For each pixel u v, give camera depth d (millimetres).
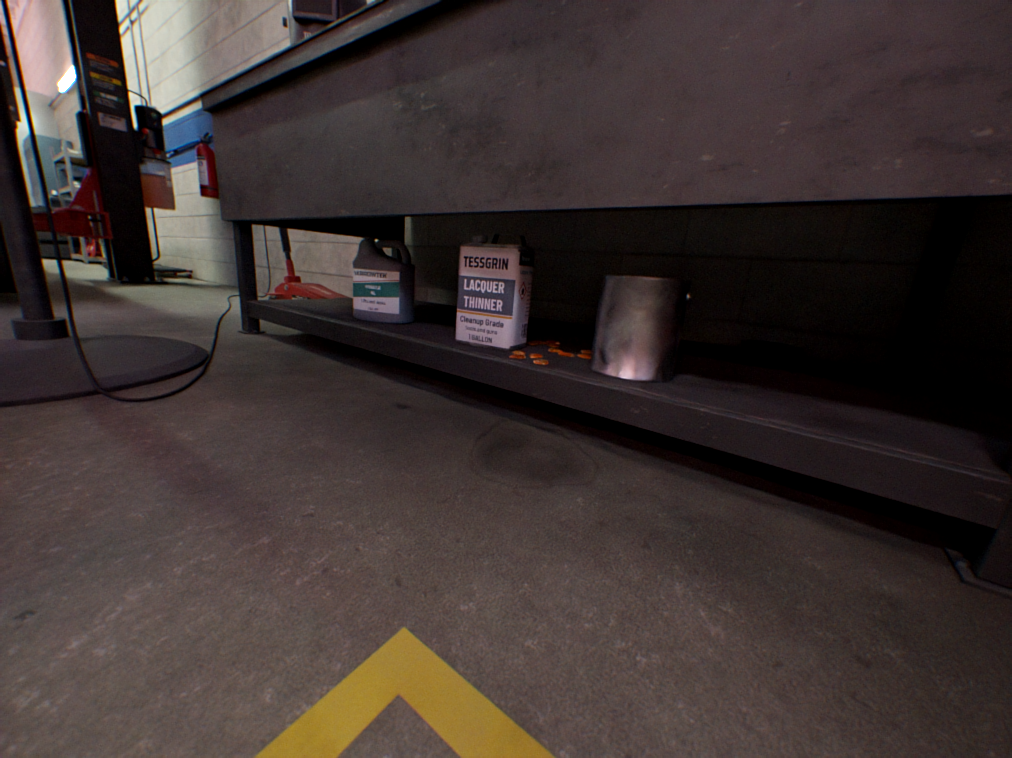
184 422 730
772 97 470
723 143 506
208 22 3028
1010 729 303
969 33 377
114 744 255
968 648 372
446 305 1900
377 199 920
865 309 1079
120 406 780
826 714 304
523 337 969
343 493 545
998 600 435
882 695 322
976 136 384
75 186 5139
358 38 836
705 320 1317
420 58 777
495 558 443
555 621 369
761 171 488
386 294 1186
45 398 773
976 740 294
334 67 935
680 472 676
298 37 1106
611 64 571
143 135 3010
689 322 1347
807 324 1159
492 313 923
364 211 955
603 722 288
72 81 5549
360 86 893
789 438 548
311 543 446
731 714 300
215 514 483
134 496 506
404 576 409
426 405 908
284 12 2432
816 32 439
